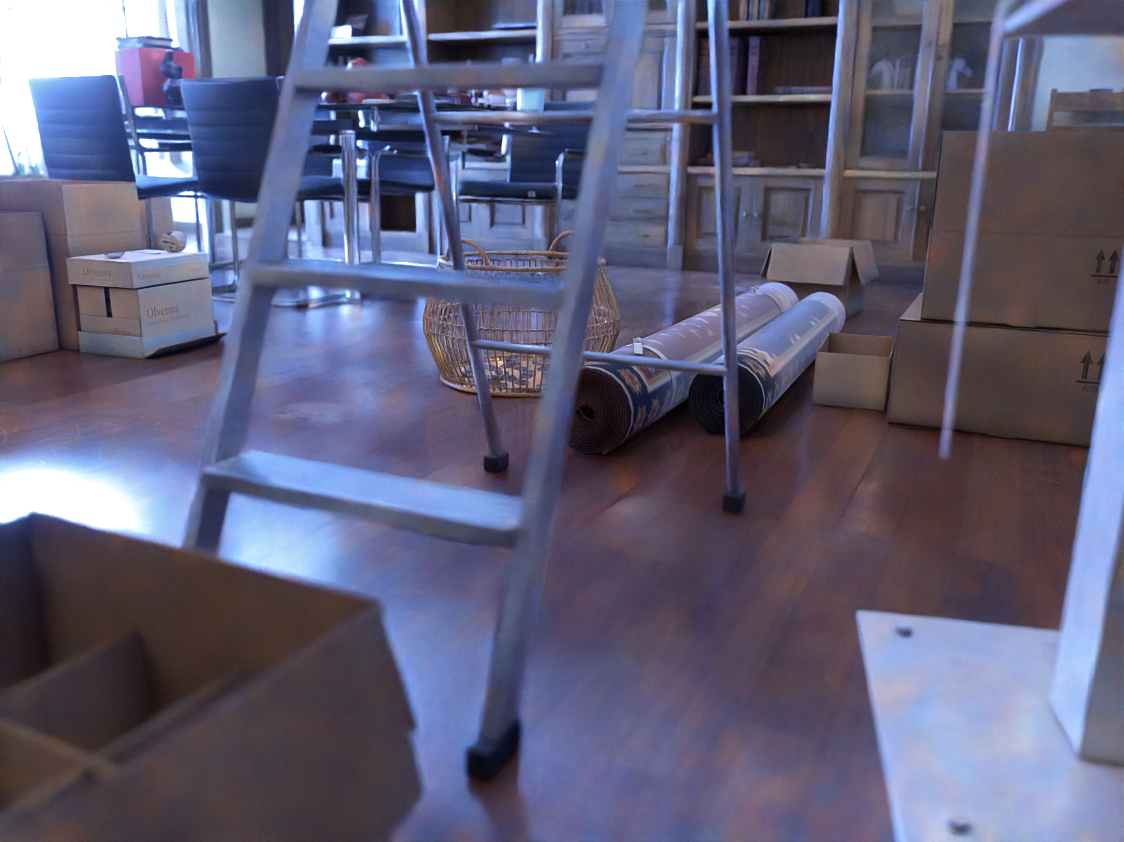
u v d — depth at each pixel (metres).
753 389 1.990
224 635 0.782
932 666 1.090
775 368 2.148
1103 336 1.945
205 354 2.779
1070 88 4.557
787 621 1.218
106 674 0.806
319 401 2.270
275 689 0.601
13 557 0.860
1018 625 1.219
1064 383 1.988
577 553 1.417
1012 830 0.822
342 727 0.647
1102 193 1.897
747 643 1.160
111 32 6.867
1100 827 0.828
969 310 2.038
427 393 2.366
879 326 3.488
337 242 6.124
